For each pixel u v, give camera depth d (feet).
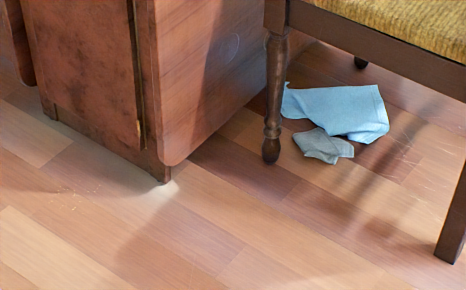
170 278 4.926
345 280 4.929
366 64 6.271
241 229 5.195
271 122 5.300
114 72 4.938
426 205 5.354
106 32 4.751
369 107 5.966
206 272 4.959
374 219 5.265
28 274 4.942
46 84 5.522
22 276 4.931
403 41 4.296
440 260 5.044
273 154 5.486
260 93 6.114
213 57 5.016
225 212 5.293
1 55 6.396
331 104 5.921
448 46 4.090
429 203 5.366
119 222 5.227
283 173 5.540
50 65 5.348
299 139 5.698
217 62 5.084
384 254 5.070
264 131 5.390
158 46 4.472
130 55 4.735
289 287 4.889
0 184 5.449
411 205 5.352
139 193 5.402
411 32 4.170
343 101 6.036
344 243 5.125
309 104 5.960
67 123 5.794
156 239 5.133
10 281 4.906
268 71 5.016
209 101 5.223
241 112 5.965
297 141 5.705
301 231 5.189
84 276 4.932
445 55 4.144
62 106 5.561
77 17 4.844
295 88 6.157
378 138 5.787
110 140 5.564
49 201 5.347
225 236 5.154
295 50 5.946
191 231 5.180
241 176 5.517
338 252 5.076
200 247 5.091
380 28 4.275
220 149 5.696
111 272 4.954
